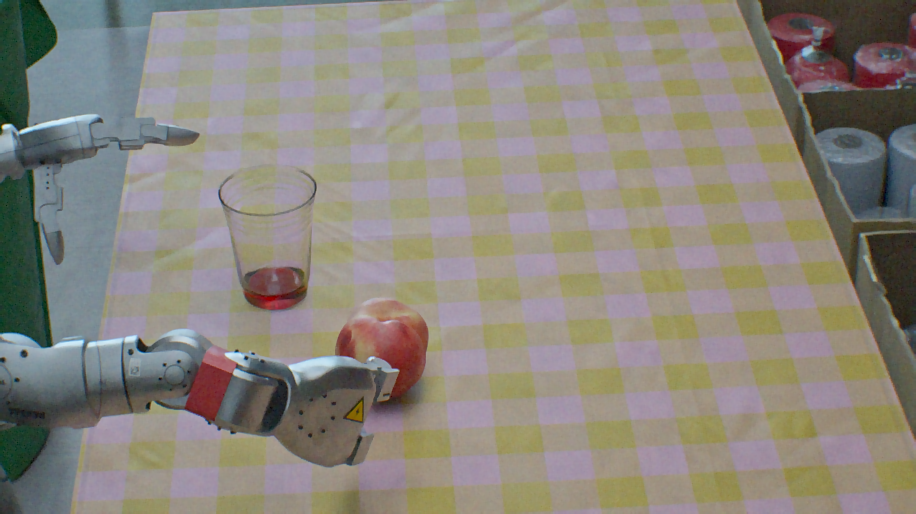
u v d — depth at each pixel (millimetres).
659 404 1821
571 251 2051
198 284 2029
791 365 1862
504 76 2391
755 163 2188
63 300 3509
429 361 1896
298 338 1939
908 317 2212
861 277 2156
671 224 2087
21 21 3023
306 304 1989
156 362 1523
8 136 1950
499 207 2132
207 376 1521
